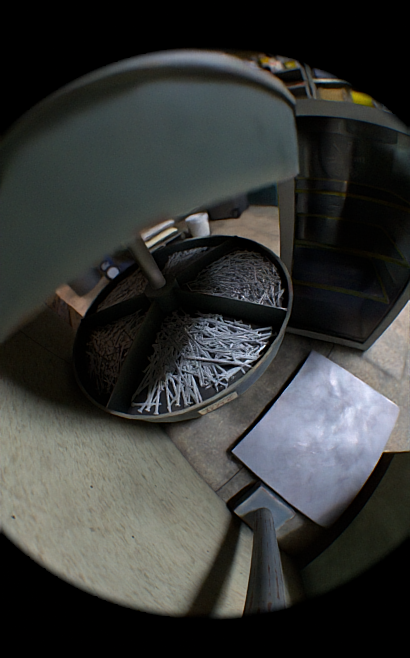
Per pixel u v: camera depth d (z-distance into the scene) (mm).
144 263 365
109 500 173
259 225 1613
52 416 221
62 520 83
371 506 199
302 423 487
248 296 396
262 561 115
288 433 483
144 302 486
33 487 90
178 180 55
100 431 318
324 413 480
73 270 59
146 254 355
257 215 1834
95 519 121
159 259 709
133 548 111
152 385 335
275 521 300
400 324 588
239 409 636
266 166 73
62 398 284
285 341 757
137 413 310
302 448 438
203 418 651
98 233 54
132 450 360
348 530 187
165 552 133
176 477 397
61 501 107
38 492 90
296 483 375
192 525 238
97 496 163
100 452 261
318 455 406
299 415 506
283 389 633
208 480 496
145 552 115
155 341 399
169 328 419
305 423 483
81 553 57
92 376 403
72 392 334
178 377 335
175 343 383
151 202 57
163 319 455
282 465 425
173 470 422
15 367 201
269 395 636
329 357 645
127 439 385
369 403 434
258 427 525
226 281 445
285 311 298
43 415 201
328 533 238
